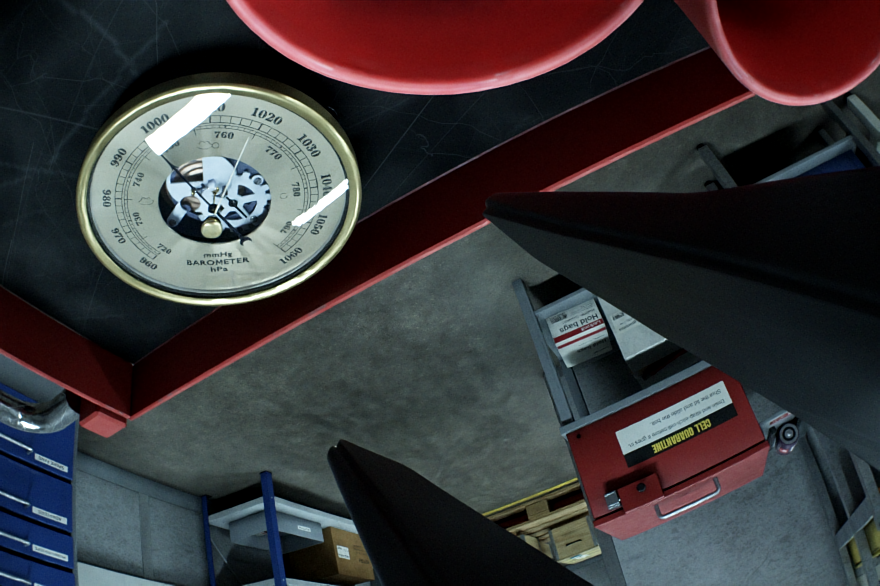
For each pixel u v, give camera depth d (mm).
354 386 2038
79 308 295
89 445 2008
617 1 125
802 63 162
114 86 198
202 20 189
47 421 322
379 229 289
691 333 62
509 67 136
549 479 3379
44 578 1094
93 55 183
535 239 65
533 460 3035
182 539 2354
